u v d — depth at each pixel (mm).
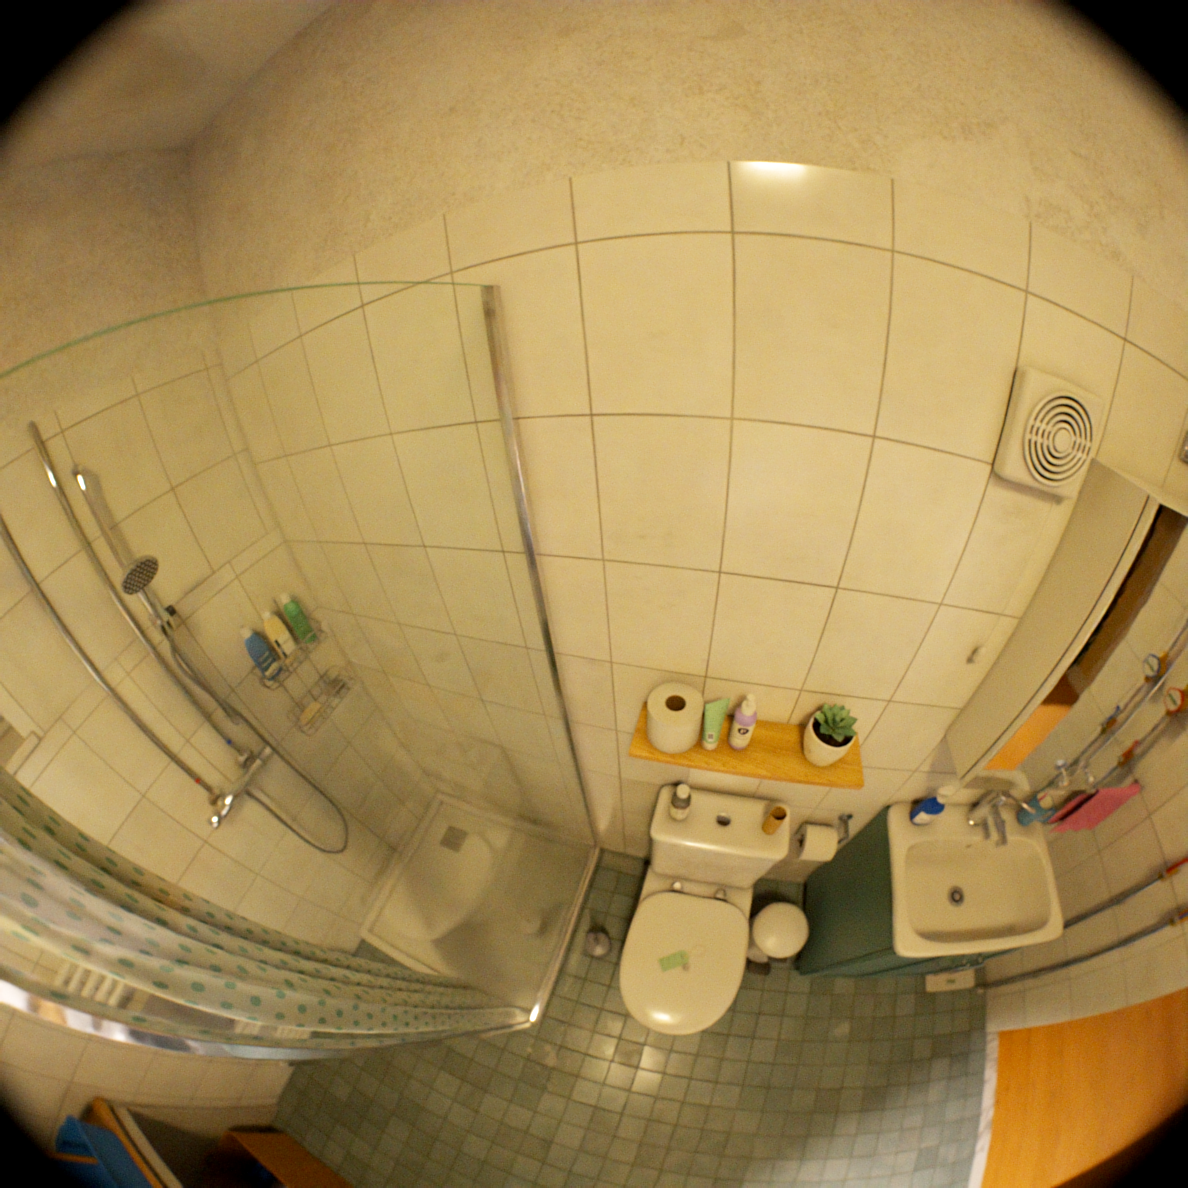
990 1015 644
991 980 755
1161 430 190
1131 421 220
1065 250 156
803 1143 530
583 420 553
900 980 945
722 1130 646
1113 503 257
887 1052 727
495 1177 513
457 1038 530
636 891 1485
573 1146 640
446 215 384
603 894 1485
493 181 348
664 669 820
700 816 993
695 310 412
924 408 382
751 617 678
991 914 622
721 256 358
